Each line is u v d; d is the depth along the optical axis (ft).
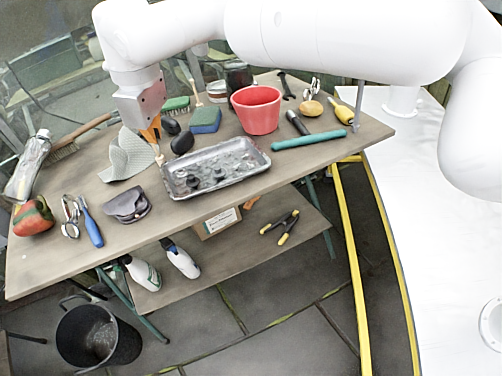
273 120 1.909
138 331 3.308
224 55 3.146
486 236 1.559
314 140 1.832
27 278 1.349
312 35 0.494
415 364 1.181
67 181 1.961
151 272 2.629
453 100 0.576
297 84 2.568
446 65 0.412
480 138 0.432
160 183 1.785
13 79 15.052
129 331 2.912
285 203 3.397
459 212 1.743
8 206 2.034
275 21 0.523
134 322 3.409
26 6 1.531
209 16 0.917
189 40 0.928
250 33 0.573
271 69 5.333
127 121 1.391
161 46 0.841
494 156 0.405
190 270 2.642
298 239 3.007
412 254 1.592
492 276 1.351
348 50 0.477
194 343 3.138
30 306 3.655
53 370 2.864
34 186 1.992
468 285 1.357
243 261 2.902
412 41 0.387
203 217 1.564
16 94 2.440
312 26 0.480
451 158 0.499
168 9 0.811
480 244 1.529
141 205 1.583
